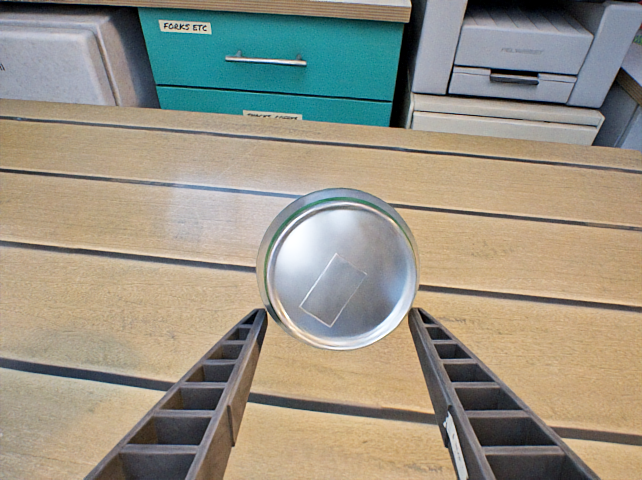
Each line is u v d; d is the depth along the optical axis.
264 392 0.369
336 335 0.159
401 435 0.346
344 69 0.907
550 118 0.896
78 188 0.571
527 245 0.516
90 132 0.679
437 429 0.350
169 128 0.695
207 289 0.451
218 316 0.426
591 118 0.886
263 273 0.161
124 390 0.366
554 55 0.837
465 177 0.618
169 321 0.420
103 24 0.874
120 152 0.639
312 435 0.344
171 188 0.577
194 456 0.101
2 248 0.485
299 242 0.155
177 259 0.481
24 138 0.661
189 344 0.402
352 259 0.157
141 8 0.862
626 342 0.417
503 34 0.822
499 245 0.515
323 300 0.156
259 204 0.558
